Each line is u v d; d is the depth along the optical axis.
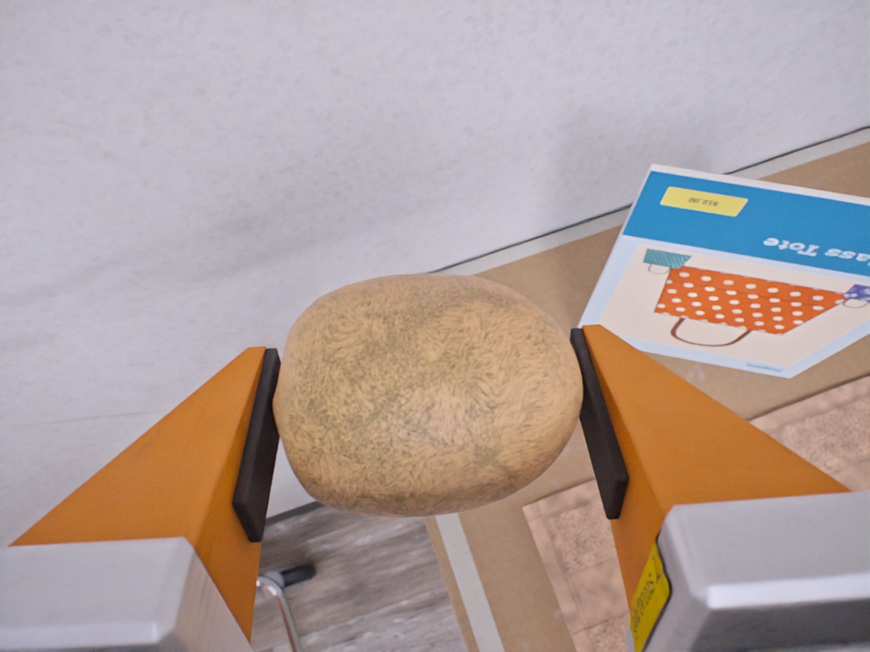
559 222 0.487
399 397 0.085
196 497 0.083
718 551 0.068
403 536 1.380
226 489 0.089
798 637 0.071
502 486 0.093
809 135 0.492
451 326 0.089
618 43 0.319
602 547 0.411
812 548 0.068
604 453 0.095
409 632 1.317
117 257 0.343
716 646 0.072
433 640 1.310
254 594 0.098
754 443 0.086
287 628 1.201
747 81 0.391
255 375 0.106
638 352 0.105
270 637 1.329
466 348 0.087
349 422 0.086
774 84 0.405
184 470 0.088
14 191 0.275
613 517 0.096
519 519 0.424
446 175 0.377
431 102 0.313
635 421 0.091
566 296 0.473
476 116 0.335
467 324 0.089
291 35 0.250
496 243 0.484
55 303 0.362
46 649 0.066
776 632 0.070
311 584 1.359
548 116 0.356
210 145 0.290
